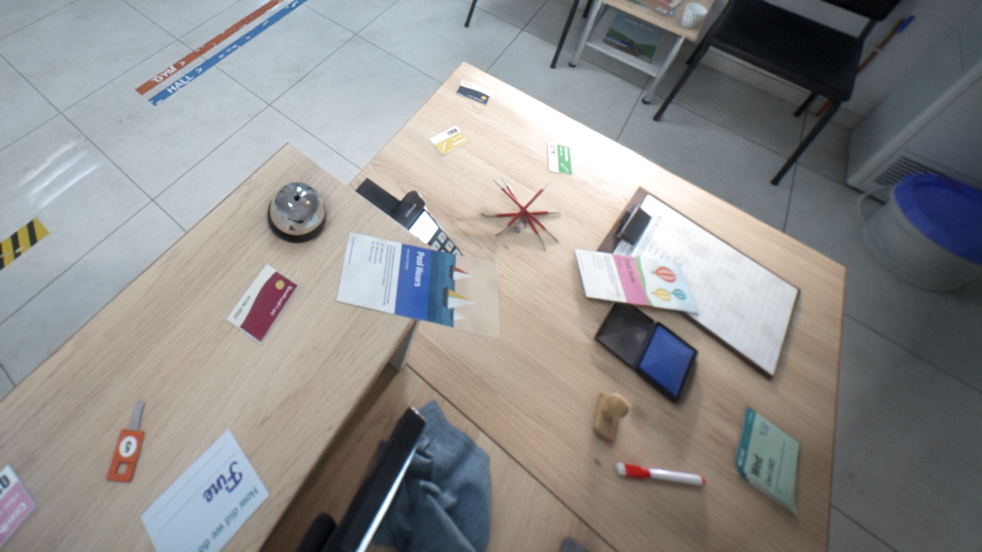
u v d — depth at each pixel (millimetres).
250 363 681
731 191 2190
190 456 609
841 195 2205
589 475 896
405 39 2777
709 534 854
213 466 603
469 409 955
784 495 892
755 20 2232
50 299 1753
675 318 1089
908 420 1636
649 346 1034
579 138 1417
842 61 2071
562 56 2739
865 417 1634
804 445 946
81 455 606
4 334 1672
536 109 1485
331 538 481
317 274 769
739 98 2580
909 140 2028
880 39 2267
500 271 1142
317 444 623
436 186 1290
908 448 1585
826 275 1174
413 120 1436
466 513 851
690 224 1240
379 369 686
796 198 2182
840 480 1519
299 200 798
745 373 1023
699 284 1138
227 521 570
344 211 845
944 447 1592
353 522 488
